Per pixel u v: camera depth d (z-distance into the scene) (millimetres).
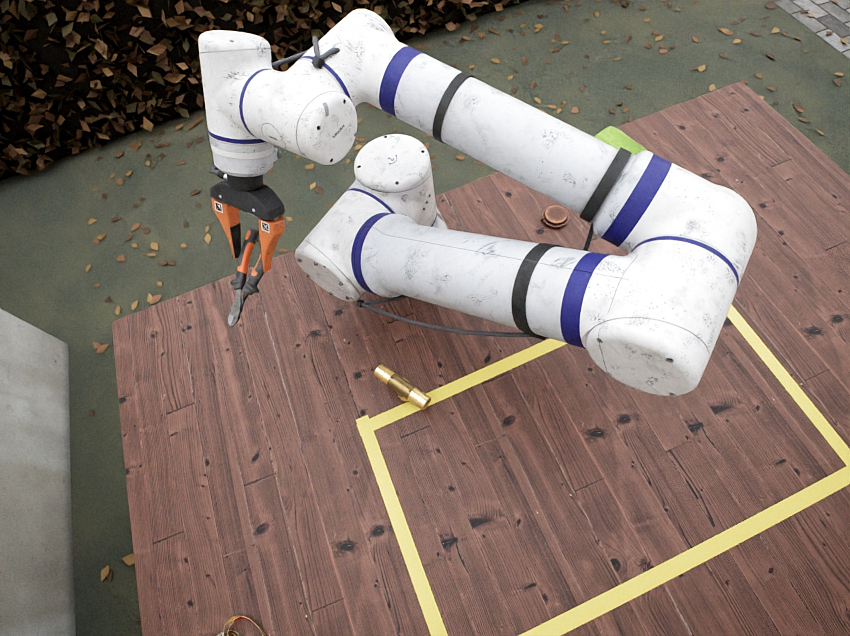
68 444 1924
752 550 833
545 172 631
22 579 1494
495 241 701
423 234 779
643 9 2885
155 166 2645
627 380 591
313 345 1104
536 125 624
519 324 663
